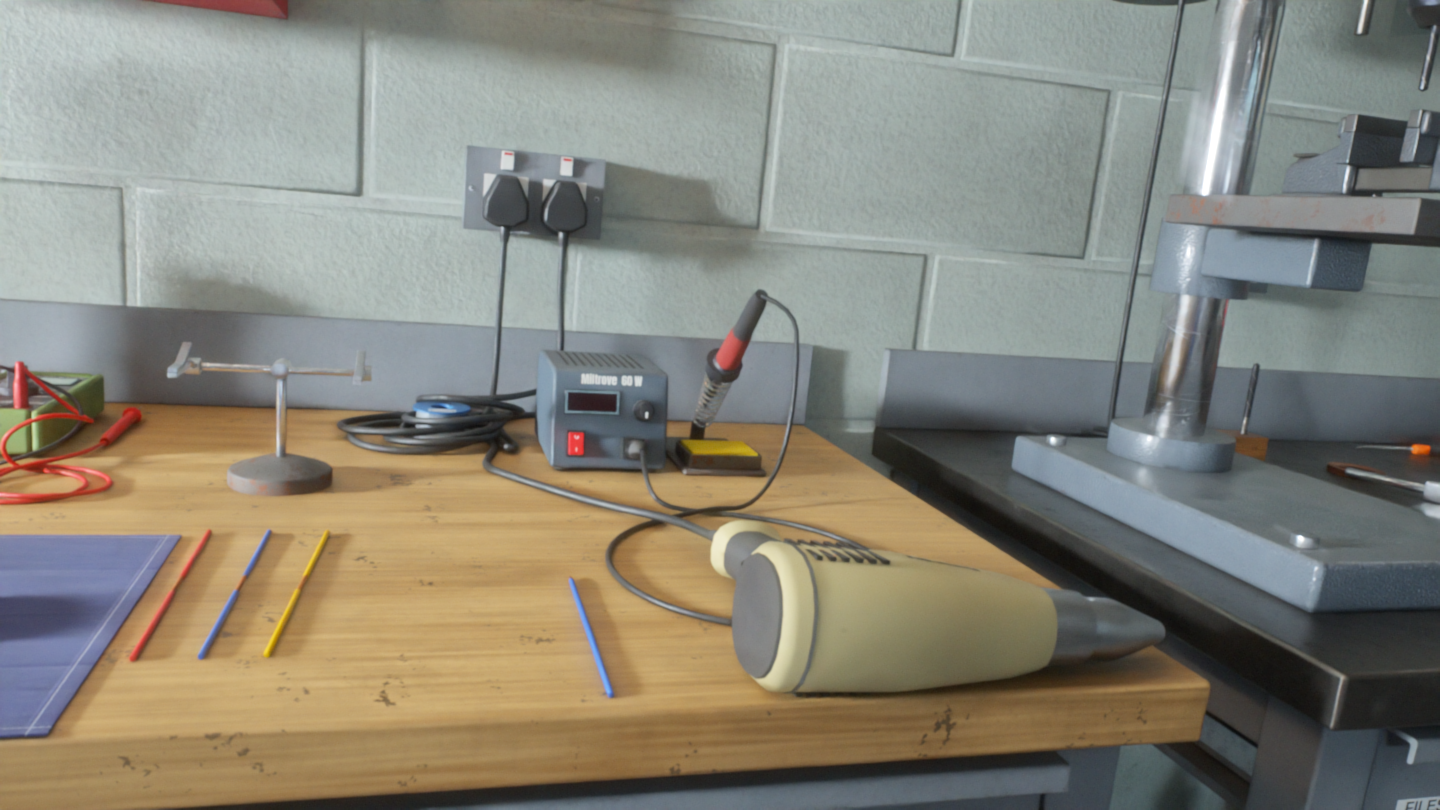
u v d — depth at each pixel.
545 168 1.079
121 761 0.450
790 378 1.235
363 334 1.095
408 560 0.685
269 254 1.070
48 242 1.015
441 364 1.123
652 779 0.548
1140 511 0.913
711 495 0.909
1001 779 0.591
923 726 0.559
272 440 0.957
